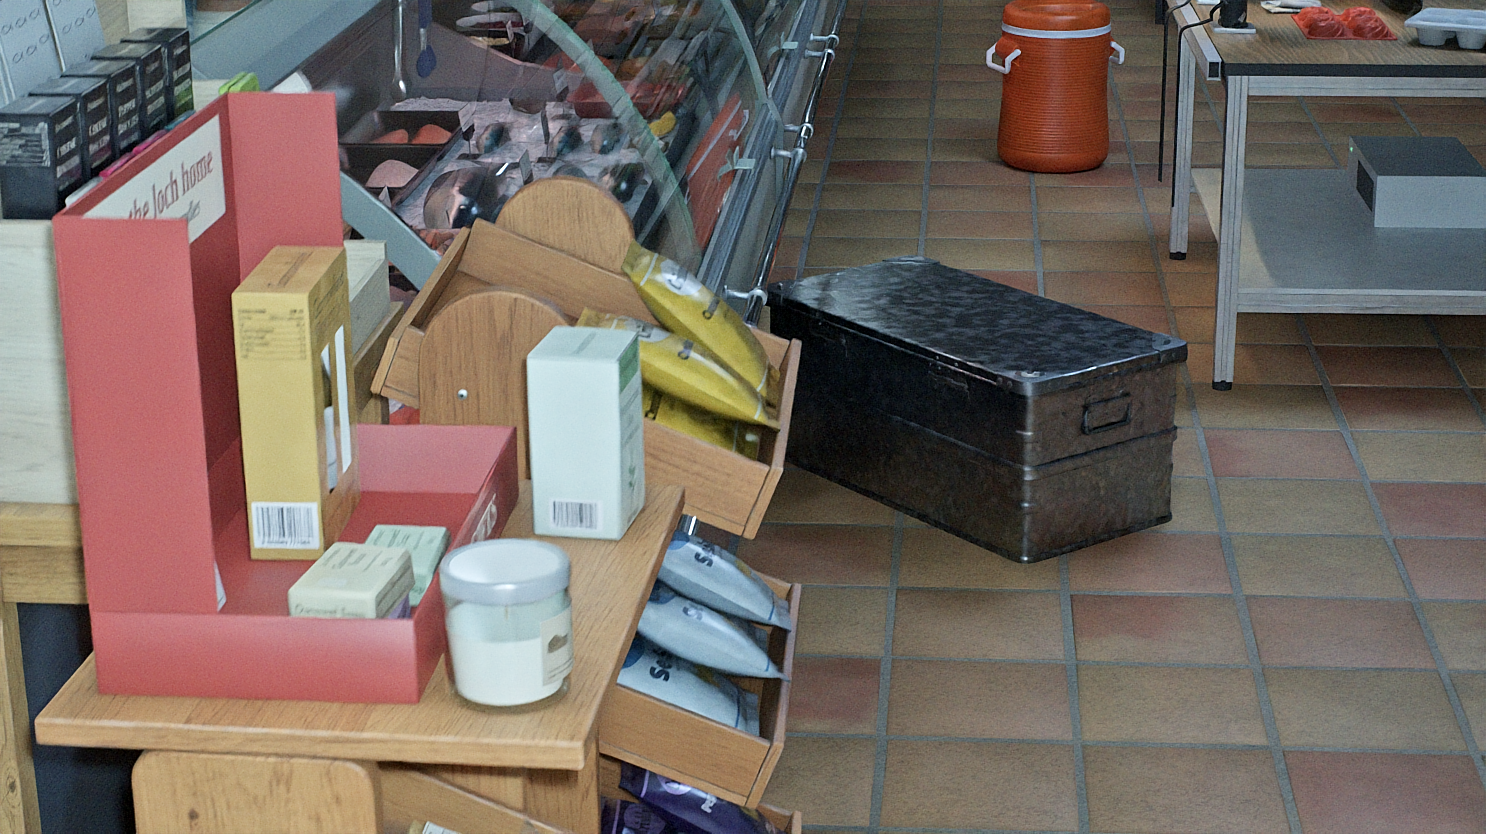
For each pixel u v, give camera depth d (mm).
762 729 2538
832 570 4694
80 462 1531
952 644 4376
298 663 1560
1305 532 4852
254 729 1533
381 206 2827
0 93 2239
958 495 4827
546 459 1806
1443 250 5865
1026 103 7561
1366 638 4379
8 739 2256
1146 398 4792
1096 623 4453
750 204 4665
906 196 7363
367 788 1536
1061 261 6687
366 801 1539
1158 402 4815
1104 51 7547
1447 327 6101
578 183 2668
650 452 2334
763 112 5214
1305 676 4236
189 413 1515
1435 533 4838
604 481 1802
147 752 1549
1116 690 4193
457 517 1854
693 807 2703
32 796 2302
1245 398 5609
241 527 1839
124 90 2309
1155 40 9627
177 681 1572
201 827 1558
